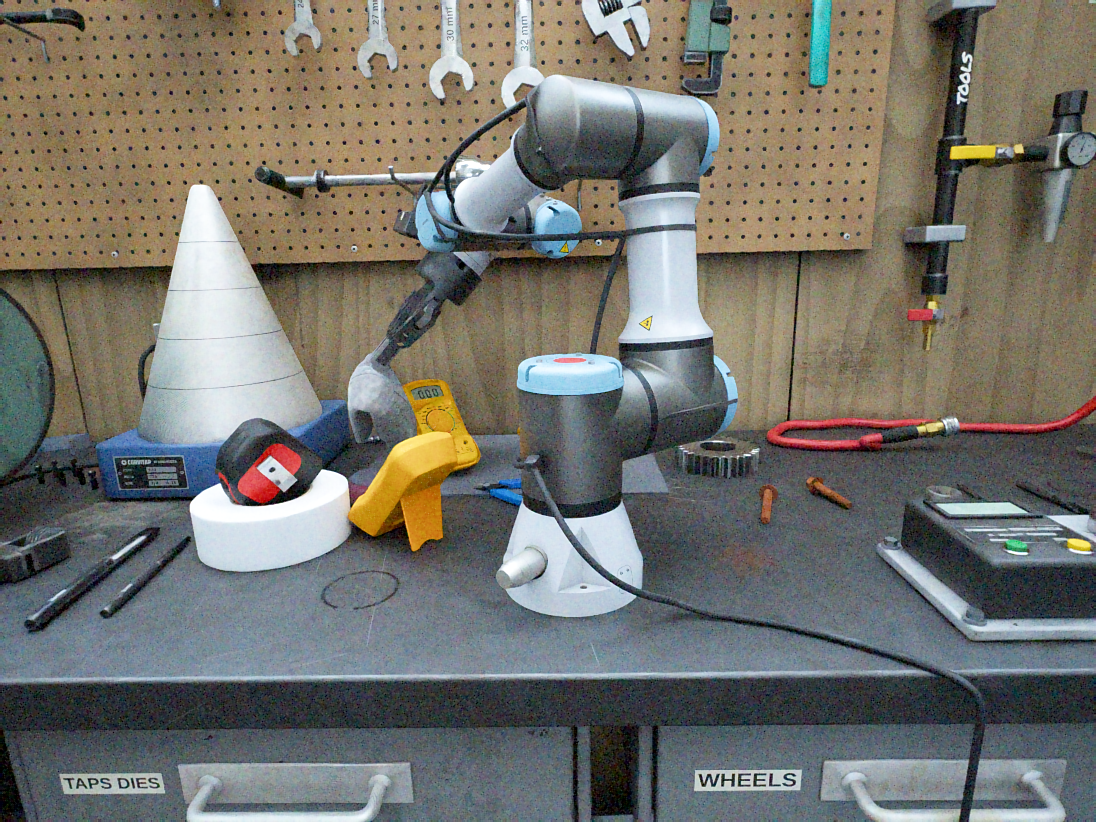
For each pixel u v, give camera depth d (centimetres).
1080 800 51.0
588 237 56.3
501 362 106.8
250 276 85.4
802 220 97.9
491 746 50.7
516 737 50.5
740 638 49.5
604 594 52.9
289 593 57.8
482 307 104.6
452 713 46.5
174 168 97.7
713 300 103.7
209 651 49.5
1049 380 105.9
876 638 49.1
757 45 92.1
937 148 93.5
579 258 102.4
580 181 89.3
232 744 51.1
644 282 57.8
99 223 99.9
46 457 100.8
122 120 96.1
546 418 51.2
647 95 53.1
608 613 53.4
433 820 52.6
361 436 85.2
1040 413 107.4
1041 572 47.8
